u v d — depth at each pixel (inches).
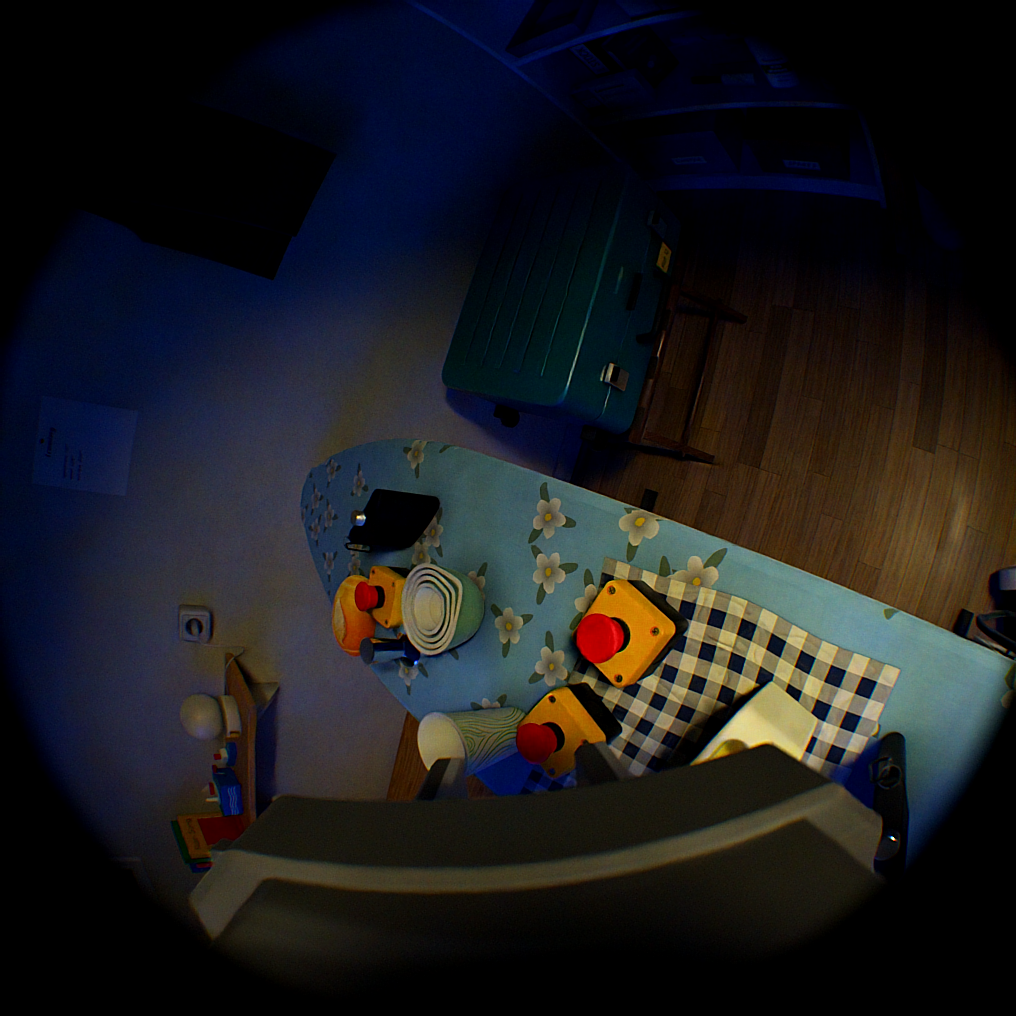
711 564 15.49
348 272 36.33
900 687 10.20
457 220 41.32
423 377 45.09
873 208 35.41
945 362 31.44
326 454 40.73
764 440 46.56
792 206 43.22
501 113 39.08
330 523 34.62
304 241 32.62
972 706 8.13
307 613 43.78
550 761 16.46
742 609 14.47
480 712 18.98
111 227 20.92
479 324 37.66
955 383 30.72
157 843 34.60
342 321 37.66
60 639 25.92
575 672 18.75
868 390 38.20
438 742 19.04
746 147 43.28
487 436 52.85
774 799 2.05
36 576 23.69
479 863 1.98
